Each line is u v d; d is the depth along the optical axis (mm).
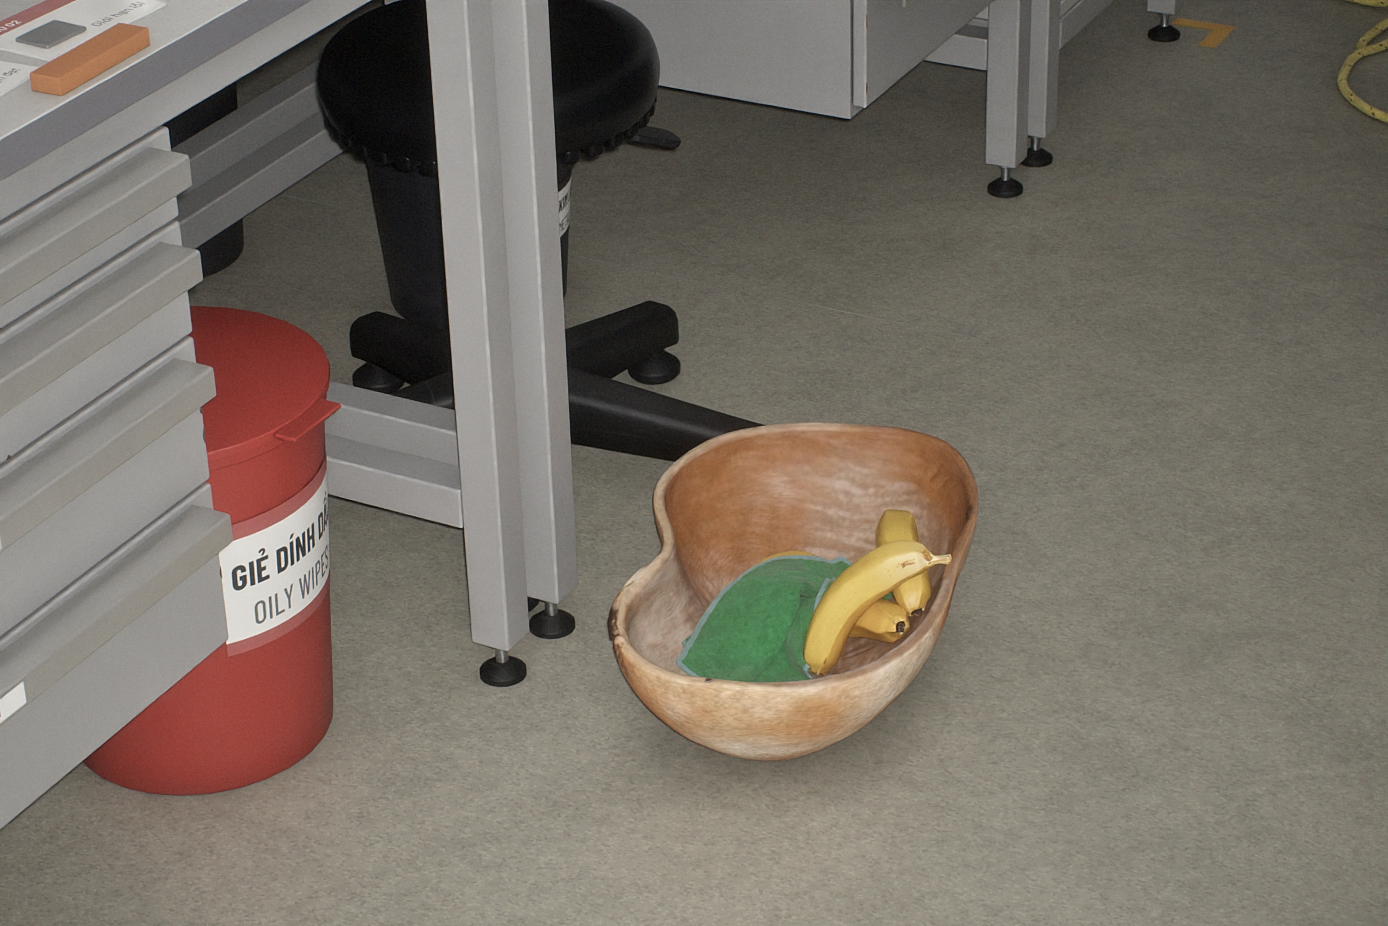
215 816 2629
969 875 2527
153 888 2542
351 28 2943
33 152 1983
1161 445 3156
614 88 2828
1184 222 3629
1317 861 2531
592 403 3045
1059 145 3839
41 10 2147
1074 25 3766
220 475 2497
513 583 2750
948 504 2854
